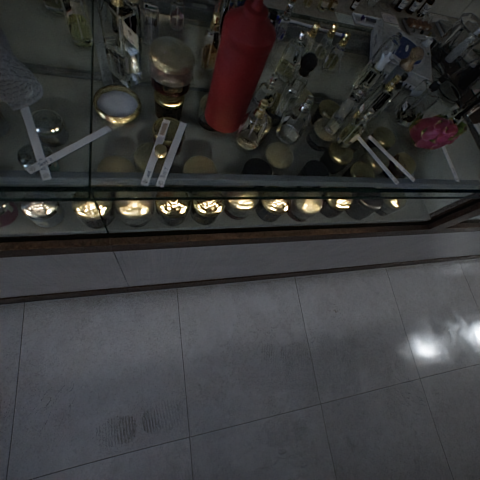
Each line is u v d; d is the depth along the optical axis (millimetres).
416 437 1355
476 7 1783
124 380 1119
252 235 768
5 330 1072
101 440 1037
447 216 895
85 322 1151
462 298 1724
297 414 1247
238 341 1287
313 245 950
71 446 1010
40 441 993
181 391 1159
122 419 1075
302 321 1400
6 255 627
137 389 1121
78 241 645
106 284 1056
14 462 960
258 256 983
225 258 945
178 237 712
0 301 1049
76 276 892
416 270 1702
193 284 1275
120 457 1035
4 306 1097
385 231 899
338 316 1461
